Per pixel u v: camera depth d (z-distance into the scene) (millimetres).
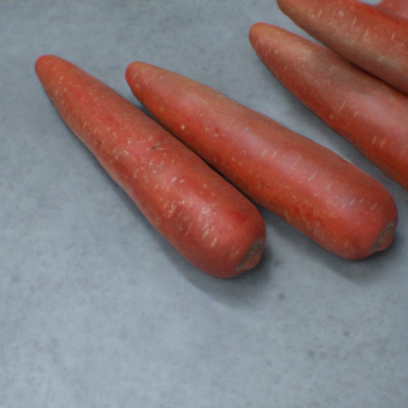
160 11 552
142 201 462
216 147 477
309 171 457
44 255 480
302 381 448
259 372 450
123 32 545
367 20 458
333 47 466
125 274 475
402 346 456
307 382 448
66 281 473
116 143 472
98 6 554
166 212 453
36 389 447
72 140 512
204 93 488
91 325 462
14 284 473
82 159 506
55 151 509
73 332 461
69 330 461
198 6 554
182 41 542
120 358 454
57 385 448
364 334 459
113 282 473
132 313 465
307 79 496
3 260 479
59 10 553
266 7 553
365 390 446
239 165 471
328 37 462
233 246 441
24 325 462
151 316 464
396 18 464
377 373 450
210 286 471
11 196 496
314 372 450
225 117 478
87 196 496
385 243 456
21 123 517
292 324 461
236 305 466
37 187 498
